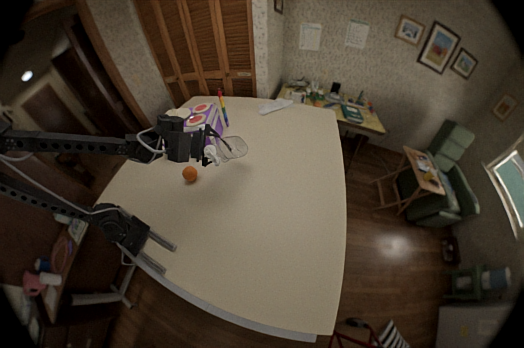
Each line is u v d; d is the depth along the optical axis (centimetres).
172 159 25.8
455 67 49.4
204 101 105.5
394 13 51.8
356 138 163.2
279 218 47.7
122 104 99.0
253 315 29.3
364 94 128.6
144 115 113.2
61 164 104.1
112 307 62.4
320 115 87.1
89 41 41.6
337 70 119.9
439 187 65.6
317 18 84.1
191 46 83.6
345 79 124.4
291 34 104.0
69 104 154.8
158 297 80.2
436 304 50.5
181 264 37.6
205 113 59.1
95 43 42.1
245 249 41.6
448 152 80.2
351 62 107.2
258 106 93.9
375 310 68.8
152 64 98.0
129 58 74.8
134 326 57.8
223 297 32.4
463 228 69.9
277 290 33.7
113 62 62.6
